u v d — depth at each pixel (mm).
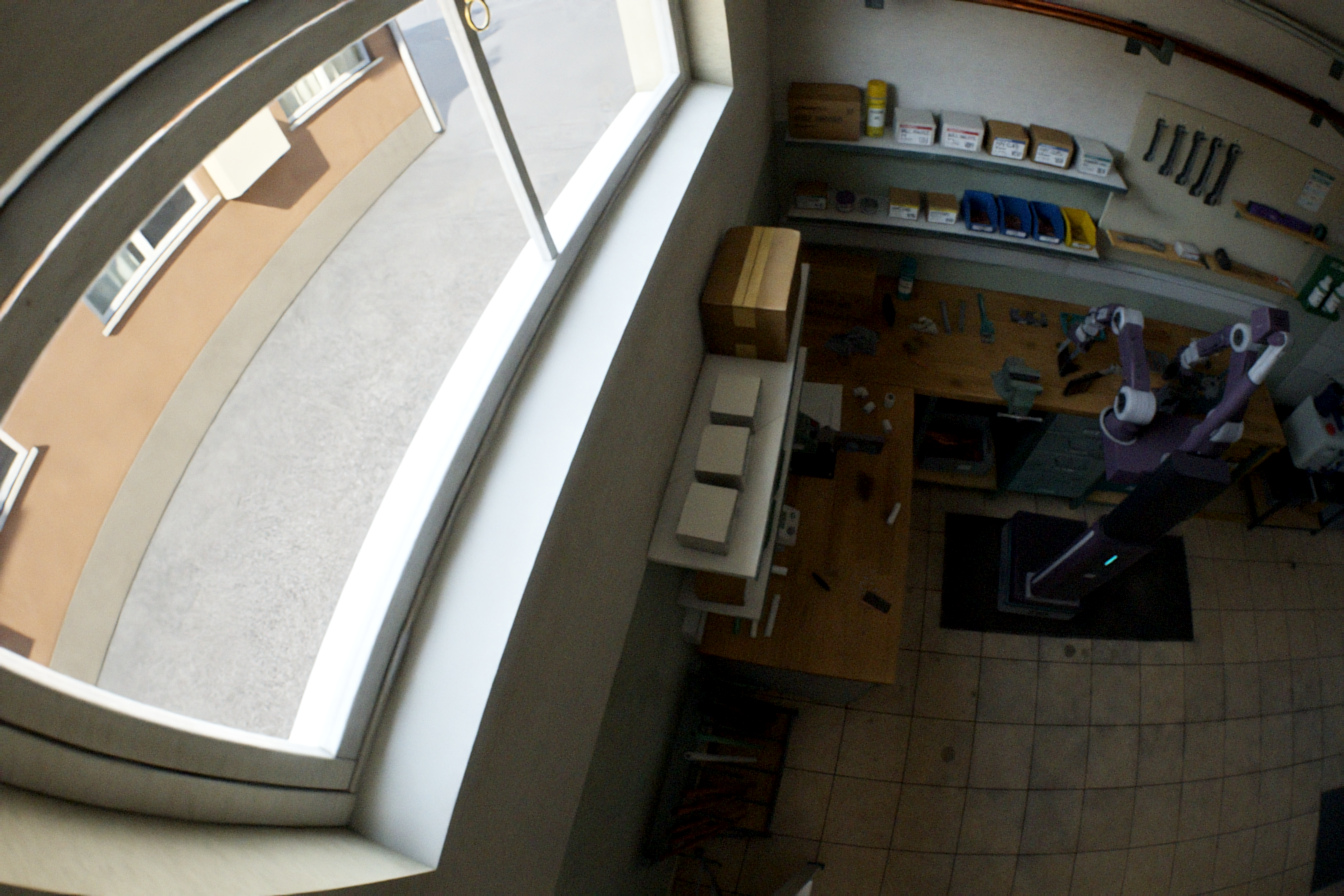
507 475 612
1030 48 1310
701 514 920
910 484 1747
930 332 2084
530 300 690
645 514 934
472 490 597
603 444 721
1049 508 2471
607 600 798
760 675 1814
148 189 202
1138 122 1324
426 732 456
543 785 618
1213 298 1719
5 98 65
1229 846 1261
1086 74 1298
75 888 77
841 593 1582
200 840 207
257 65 250
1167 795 1541
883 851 1747
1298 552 1939
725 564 931
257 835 268
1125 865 1422
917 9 1339
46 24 69
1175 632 1957
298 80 289
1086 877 1452
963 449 2561
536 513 594
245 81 246
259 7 230
